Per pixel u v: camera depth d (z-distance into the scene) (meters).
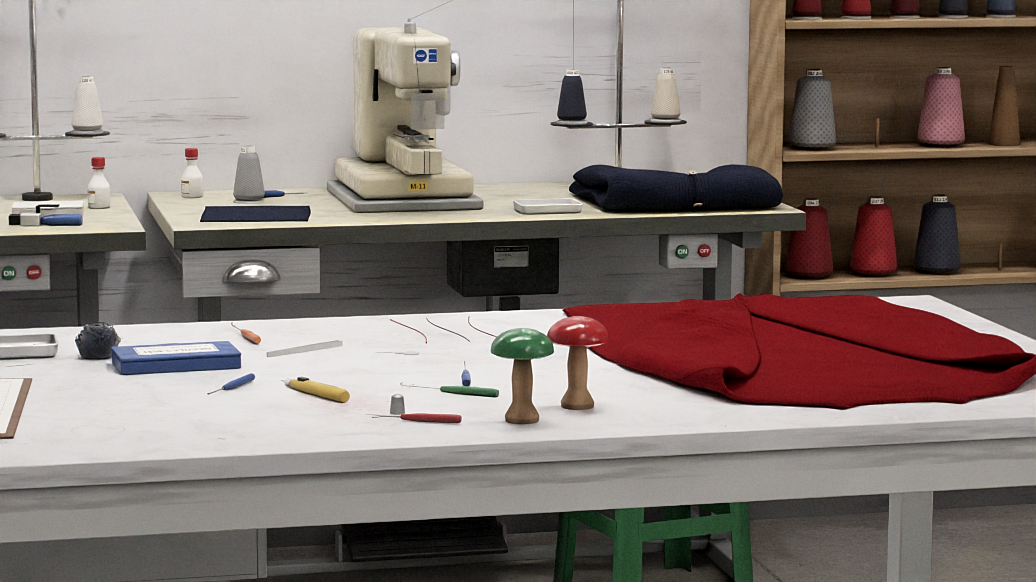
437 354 3.223
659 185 4.747
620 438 2.764
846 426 2.824
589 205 4.874
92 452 2.678
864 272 5.274
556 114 5.218
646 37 5.236
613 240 5.291
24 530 2.639
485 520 5.013
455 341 3.312
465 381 3.022
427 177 4.784
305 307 5.163
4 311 5.024
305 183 5.121
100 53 4.984
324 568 4.930
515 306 5.016
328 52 5.088
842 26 5.120
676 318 3.353
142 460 2.646
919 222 5.429
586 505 2.778
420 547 4.902
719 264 5.010
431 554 4.891
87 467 2.633
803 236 5.232
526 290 5.036
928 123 5.263
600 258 5.291
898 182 5.402
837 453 2.837
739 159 5.326
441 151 4.695
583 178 4.918
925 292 5.474
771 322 3.408
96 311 4.740
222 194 5.015
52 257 5.028
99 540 2.995
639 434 2.773
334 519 2.714
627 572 4.709
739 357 3.116
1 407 2.880
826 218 5.244
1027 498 5.604
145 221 5.059
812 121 5.184
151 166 5.044
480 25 5.151
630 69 5.239
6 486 2.617
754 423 2.831
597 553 5.056
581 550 5.047
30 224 4.560
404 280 5.202
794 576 5.027
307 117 5.100
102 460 2.642
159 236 5.070
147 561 3.013
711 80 5.284
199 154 5.062
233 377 3.073
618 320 3.417
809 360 3.147
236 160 5.081
